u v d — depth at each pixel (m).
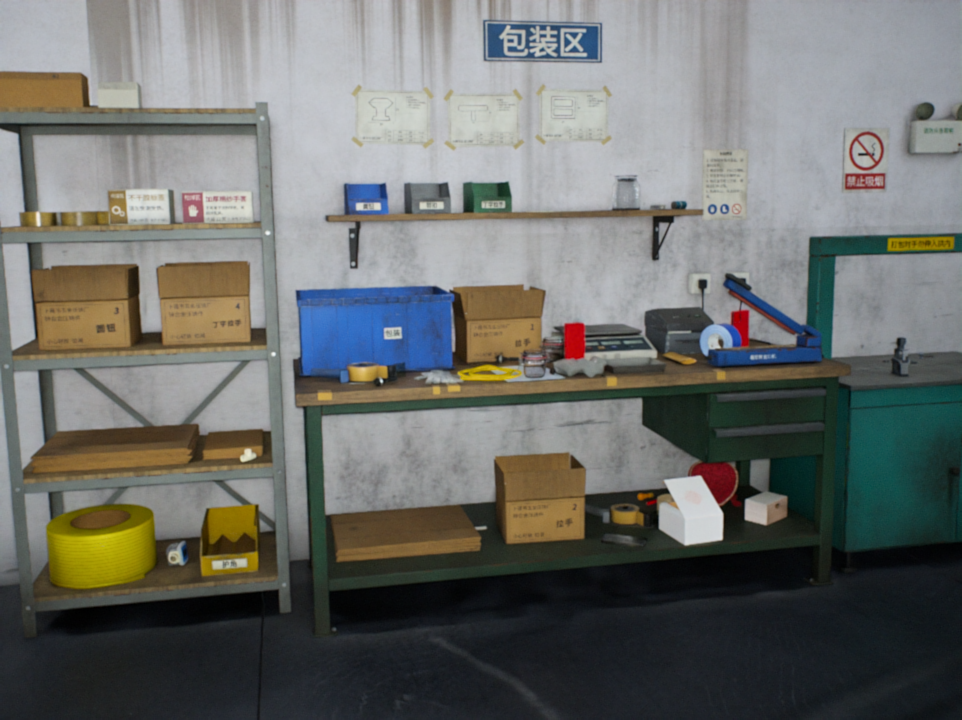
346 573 3.227
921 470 3.632
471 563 3.300
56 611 3.430
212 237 3.159
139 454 3.283
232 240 3.664
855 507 3.596
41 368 3.109
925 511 3.662
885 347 4.309
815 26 4.021
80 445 3.366
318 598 3.179
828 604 3.390
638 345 3.598
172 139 3.568
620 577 3.664
